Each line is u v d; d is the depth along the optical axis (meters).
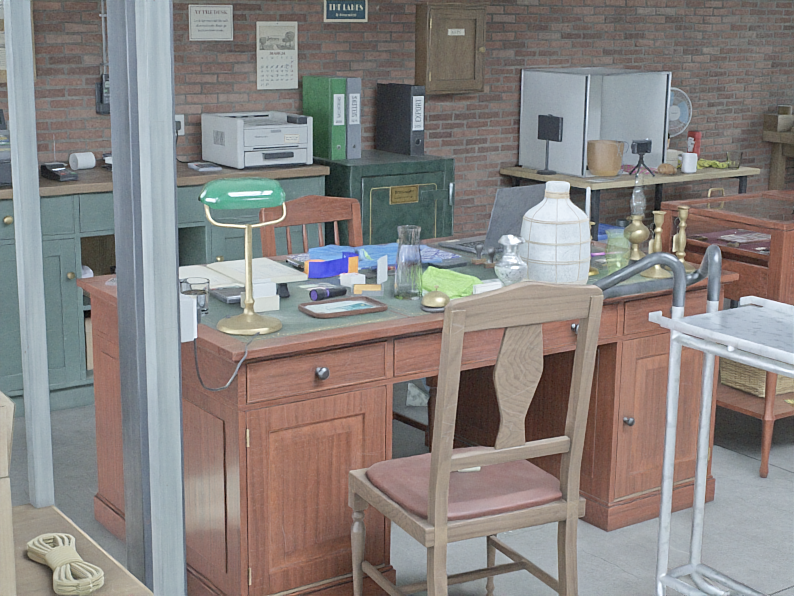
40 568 2.405
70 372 5.103
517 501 3.053
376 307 3.518
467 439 4.583
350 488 3.293
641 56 7.202
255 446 3.231
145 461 2.747
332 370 3.321
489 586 3.540
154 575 2.203
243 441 3.208
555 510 3.092
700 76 7.498
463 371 4.546
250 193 3.254
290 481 3.314
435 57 6.276
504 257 3.718
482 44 6.424
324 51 6.040
